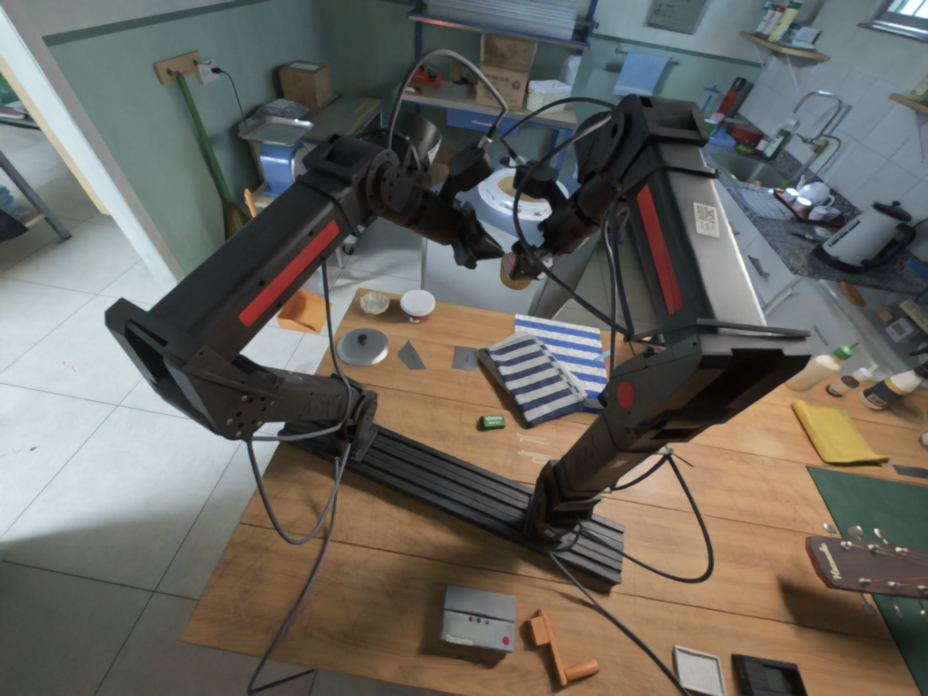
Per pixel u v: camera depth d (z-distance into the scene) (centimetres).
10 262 201.5
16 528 121.3
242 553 53.4
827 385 89.1
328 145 33.2
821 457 75.4
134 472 137.4
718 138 223.9
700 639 52.7
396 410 72.0
